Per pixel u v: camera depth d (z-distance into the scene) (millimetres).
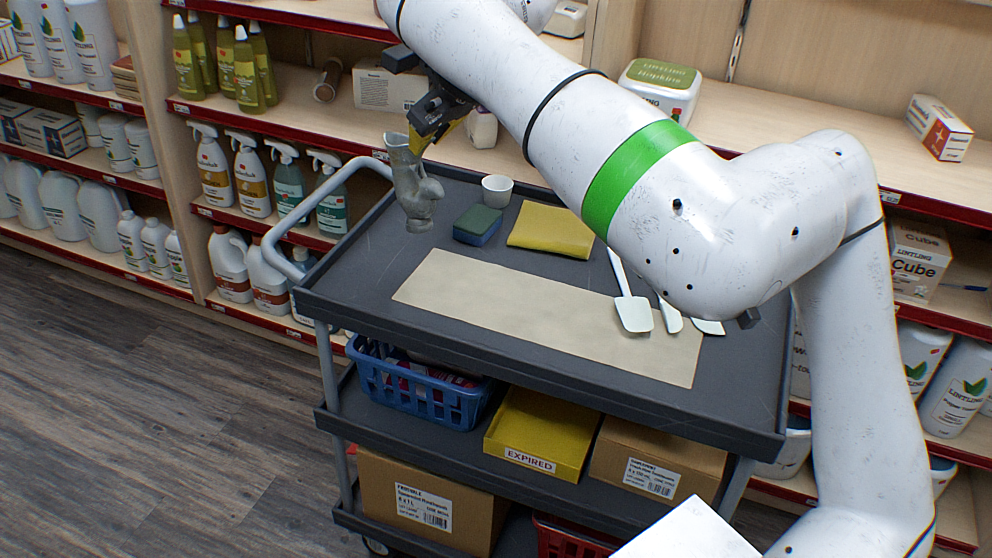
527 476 1328
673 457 1228
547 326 1194
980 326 1402
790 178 589
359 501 1666
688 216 558
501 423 1421
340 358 2273
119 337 2333
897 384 706
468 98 949
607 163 598
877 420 705
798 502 1825
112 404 2105
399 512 1567
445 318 1202
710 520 1003
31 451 1949
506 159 1721
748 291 553
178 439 2019
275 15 1698
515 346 1156
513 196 1515
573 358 1141
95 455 1955
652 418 1063
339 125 1825
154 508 1836
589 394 1085
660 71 1476
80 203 2365
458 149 1750
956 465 1659
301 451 2012
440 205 1475
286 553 1760
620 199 591
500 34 695
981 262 1583
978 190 1342
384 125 1835
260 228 2070
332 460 1994
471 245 1369
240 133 1930
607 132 603
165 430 2042
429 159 1704
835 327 695
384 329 1177
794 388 1703
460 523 1509
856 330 687
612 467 1292
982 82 1481
